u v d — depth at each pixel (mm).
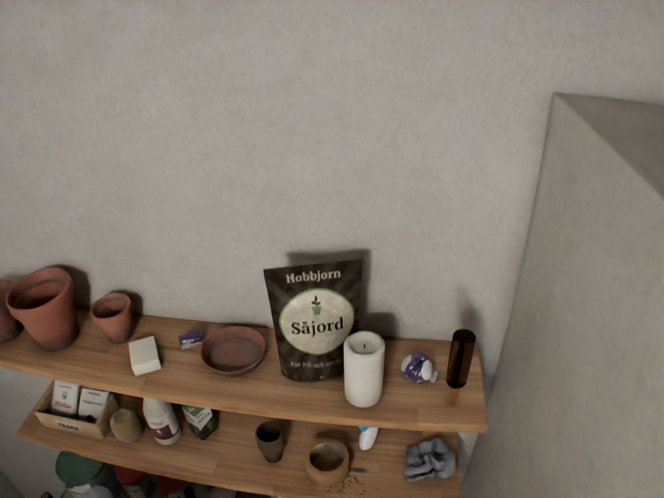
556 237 635
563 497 500
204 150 795
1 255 999
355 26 659
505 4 613
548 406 606
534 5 607
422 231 826
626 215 419
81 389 1121
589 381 478
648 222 374
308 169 791
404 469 1011
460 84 685
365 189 798
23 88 764
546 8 606
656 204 361
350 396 802
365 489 969
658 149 458
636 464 348
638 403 363
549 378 617
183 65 718
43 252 972
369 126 739
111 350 920
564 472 511
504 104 692
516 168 743
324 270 771
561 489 511
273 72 710
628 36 605
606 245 465
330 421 799
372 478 993
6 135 822
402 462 1027
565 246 596
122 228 905
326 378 847
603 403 435
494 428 916
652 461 323
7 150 840
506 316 902
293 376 846
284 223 852
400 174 776
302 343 811
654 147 463
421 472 976
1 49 725
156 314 1019
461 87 688
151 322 999
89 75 741
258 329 984
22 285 906
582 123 540
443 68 676
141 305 1011
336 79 706
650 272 367
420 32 652
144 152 809
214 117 761
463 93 692
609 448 405
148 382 849
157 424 1010
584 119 541
